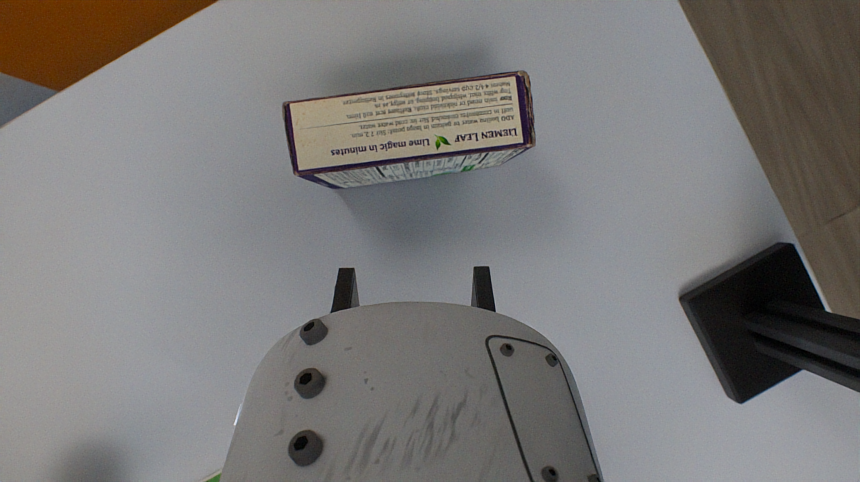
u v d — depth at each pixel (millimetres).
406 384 90
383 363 94
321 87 250
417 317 104
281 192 253
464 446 82
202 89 249
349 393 90
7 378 256
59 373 256
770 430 264
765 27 1068
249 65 249
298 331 109
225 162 252
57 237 252
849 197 1091
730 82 1073
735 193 256
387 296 256
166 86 249
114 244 253
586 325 259
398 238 255
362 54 250
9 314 254
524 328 110
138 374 257
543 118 253
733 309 247
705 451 264
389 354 96
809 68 1074
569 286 258
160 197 252
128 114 249
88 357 256
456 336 100
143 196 252
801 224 1093
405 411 86
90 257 253
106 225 252
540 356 105
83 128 249
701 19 1065
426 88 180
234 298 255
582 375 260
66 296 254
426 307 107
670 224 257
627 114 253
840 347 188
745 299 247
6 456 258
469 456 81
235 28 248
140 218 252
